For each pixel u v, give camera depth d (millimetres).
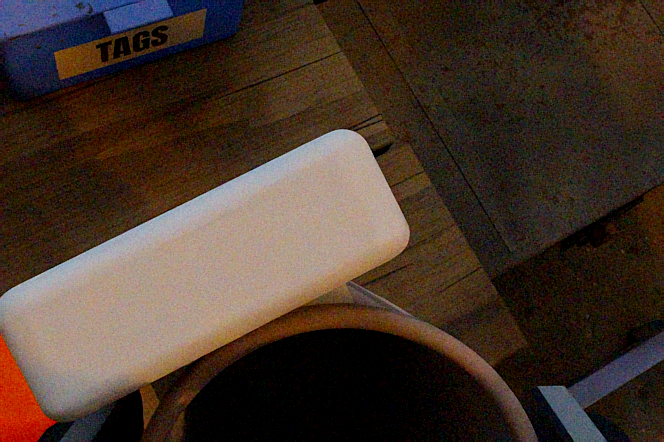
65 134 380
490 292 409
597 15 963
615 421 1202
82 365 97
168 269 98
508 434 122
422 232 410
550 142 886
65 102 385
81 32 344
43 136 377
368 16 877
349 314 115
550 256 1266
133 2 339
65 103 385
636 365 1083
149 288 98
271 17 429
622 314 1265
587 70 932
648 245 1319
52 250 361
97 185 376
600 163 894
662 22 984
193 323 98
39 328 96
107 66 383
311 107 418
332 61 430
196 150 394
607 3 974
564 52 932
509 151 869
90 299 97
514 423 117
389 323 115
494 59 904
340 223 100
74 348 97
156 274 98
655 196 1355
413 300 397
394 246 102
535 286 1242
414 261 404
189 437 188
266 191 99
